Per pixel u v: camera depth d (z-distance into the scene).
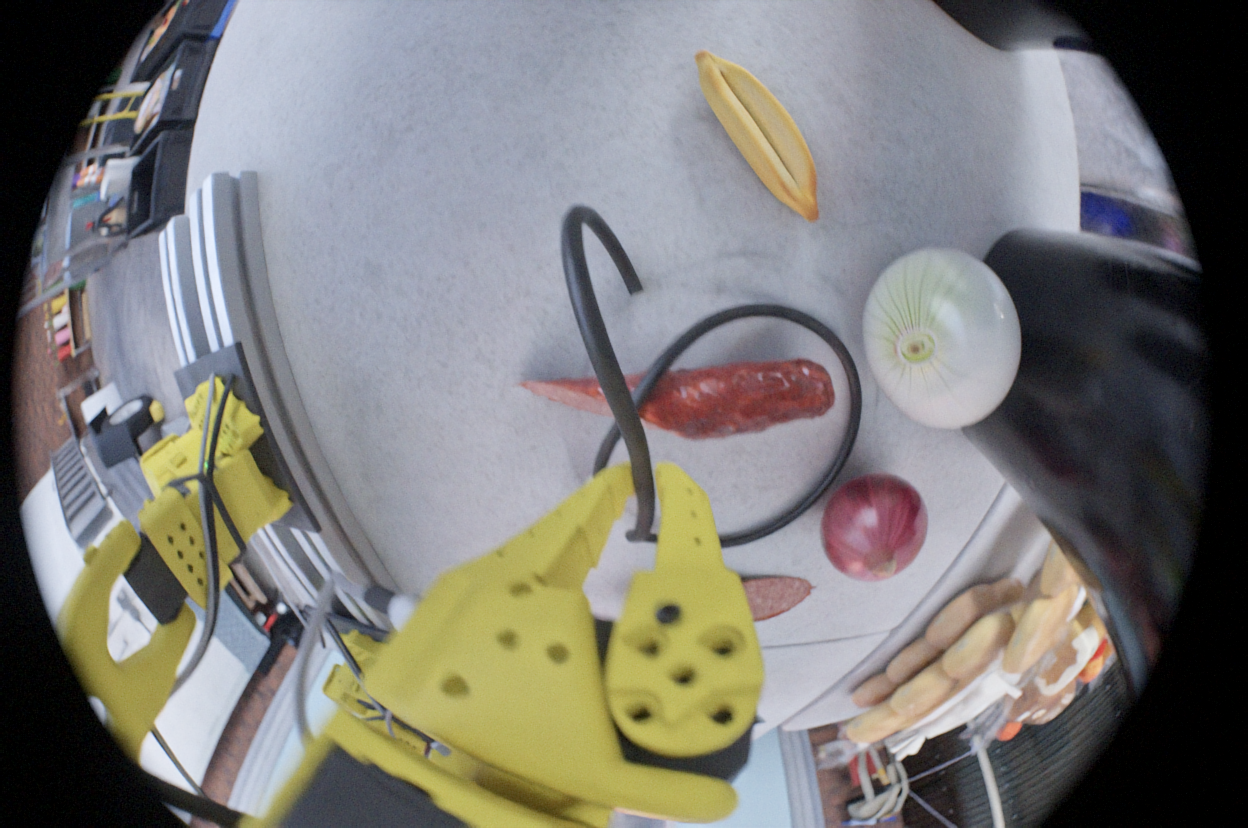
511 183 0.141
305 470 0.197
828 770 1.407
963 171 0.112
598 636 0.051
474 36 0.106
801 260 0.148
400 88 0.116
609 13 0.101
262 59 0.085
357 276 0.160
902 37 0.082
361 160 0.132
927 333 0.099
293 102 0.109
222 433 0.135
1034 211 0.106
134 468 0.806
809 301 0.156
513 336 0.172
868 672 0.340
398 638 0.052
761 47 0.104
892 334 0.114
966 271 0.087
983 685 0.221
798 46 0.100
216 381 0.135
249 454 0.133
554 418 0.189
